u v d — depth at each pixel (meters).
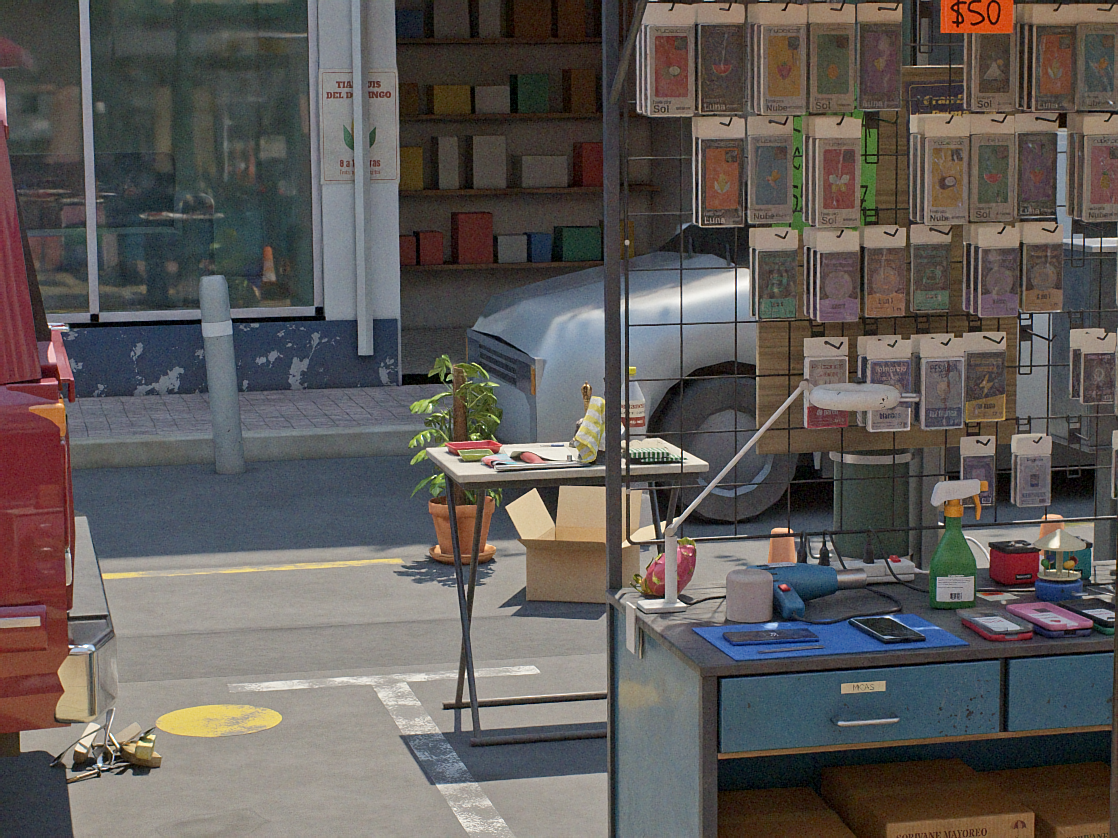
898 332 4.599
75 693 4.779
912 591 4.392
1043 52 4.358
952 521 4.222
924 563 4.724
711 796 3.889
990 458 4.530
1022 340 4.542
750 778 4.501
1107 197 4.423
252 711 6.675
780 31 4.243
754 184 4.344
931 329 4.613
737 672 3.859
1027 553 4.433
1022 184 4.460
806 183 4.366
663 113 4.216
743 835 4.158
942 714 3.947
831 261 4.319
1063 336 5.185
